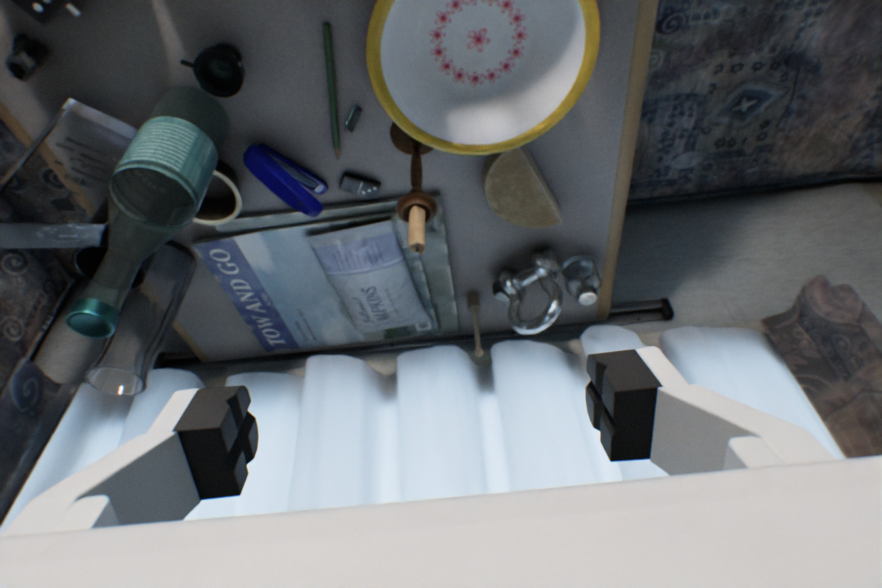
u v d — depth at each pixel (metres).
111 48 0.538
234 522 0.070
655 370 0.108
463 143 0.578
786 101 0.888
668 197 1.051
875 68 0.845
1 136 0.899
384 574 0.060
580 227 0.734
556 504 0.068
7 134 0.897
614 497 0.068
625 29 0.536
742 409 0.093
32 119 0.594
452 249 0.760
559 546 0.062
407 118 0.554
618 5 0.519
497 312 0.867
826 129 0.926
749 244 0.977
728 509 0.064
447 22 0.522
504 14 0.517
